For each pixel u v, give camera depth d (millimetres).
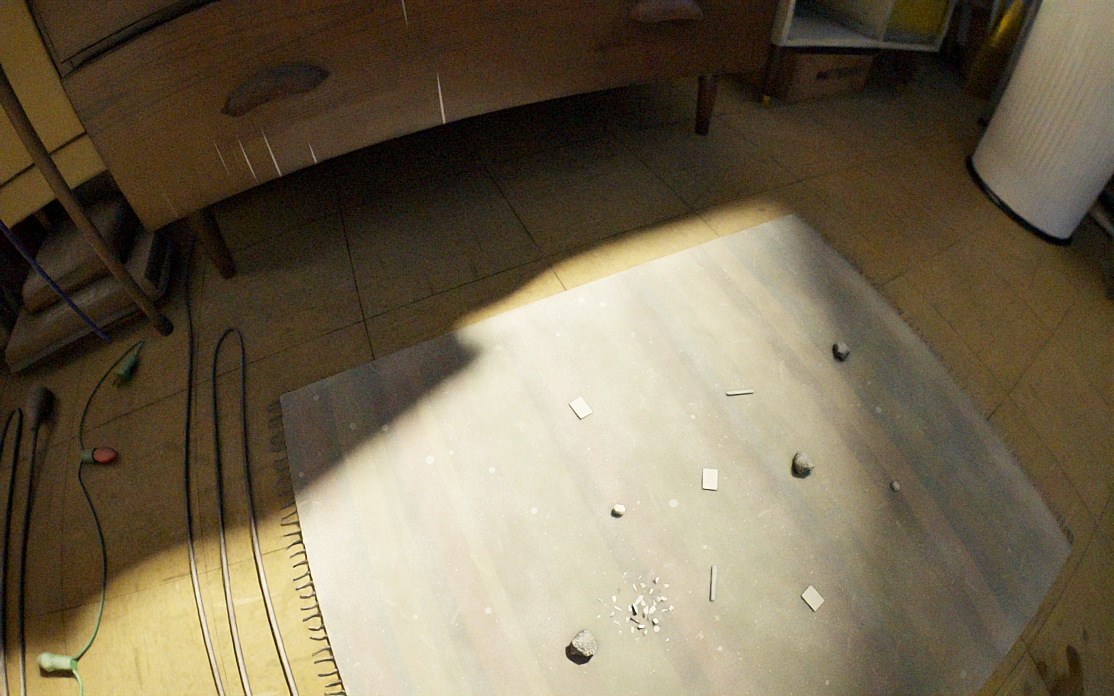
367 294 554
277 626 321
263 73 364
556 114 818
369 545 371
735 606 335
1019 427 415
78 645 271
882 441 418
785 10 667
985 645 273
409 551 369
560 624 334
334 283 567
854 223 638
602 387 468
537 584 354
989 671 256
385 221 638
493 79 484
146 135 342
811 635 313
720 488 400
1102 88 405
